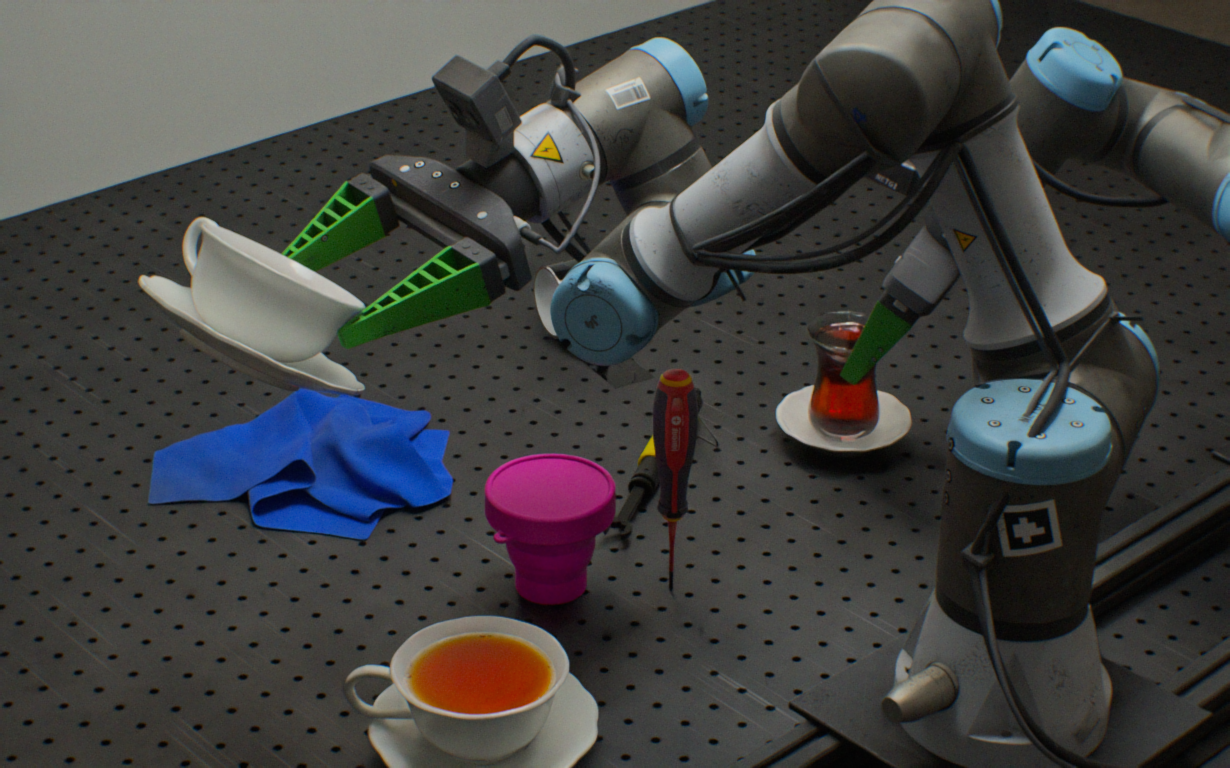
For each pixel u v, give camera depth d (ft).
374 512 5.237
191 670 4.697
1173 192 4.853
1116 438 4.217
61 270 6.406
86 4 6.640
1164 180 4.870
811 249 6.548
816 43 8.101
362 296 6.264
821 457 5.486
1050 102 4.841
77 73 6.705
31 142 6.682
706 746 4.476
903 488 5.358
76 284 6.325
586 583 4.966
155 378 5.834
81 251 6.519
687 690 4.658
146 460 5.470
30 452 5.494
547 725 4.499
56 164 6.770
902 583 4.996
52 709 4.576
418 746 4.437
